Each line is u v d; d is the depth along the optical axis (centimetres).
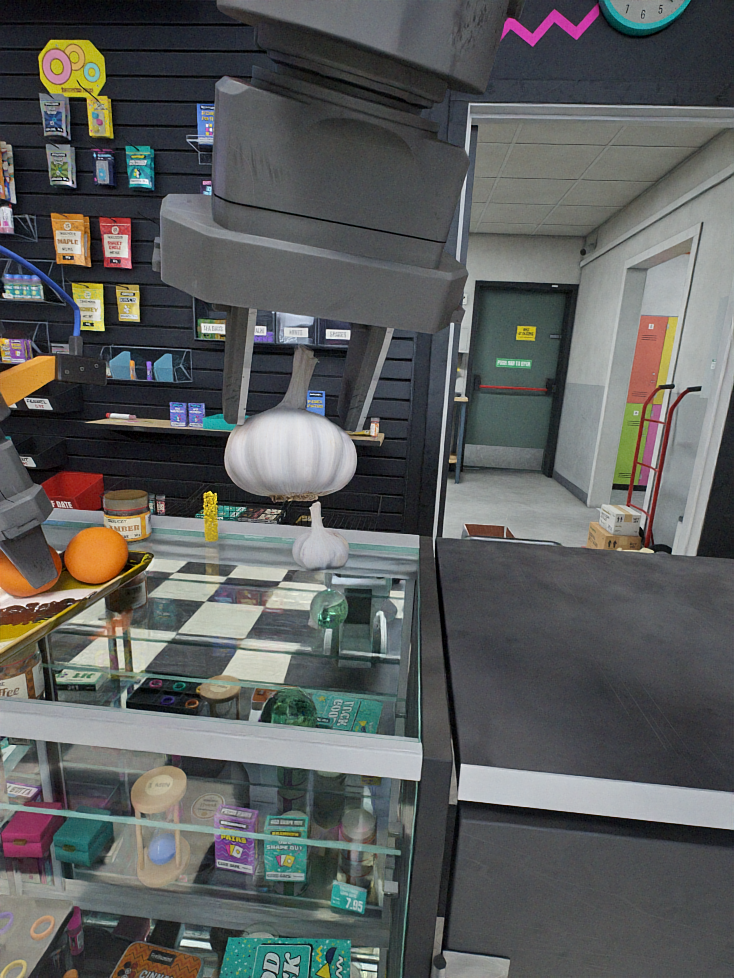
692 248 314.2
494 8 14.1
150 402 203.1
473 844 30.9
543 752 30.1
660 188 366.3
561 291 557.8
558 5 162.8
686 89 164.1
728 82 162.8
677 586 55.5
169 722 30.8
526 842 30.5
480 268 543.8
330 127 15.3
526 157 342.3
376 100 15.4
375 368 22.6
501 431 604.8
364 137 15.7
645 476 534.4
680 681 38.0
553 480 575.1
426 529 206.8
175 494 211.0
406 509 206.9
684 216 329.4
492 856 31.0
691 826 30.9
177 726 30.6
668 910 30.8
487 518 412.7
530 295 566.6
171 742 30.5
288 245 17.2
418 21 13.0
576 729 32.2
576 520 420.2
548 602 50.0
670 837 30.0
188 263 17.2
